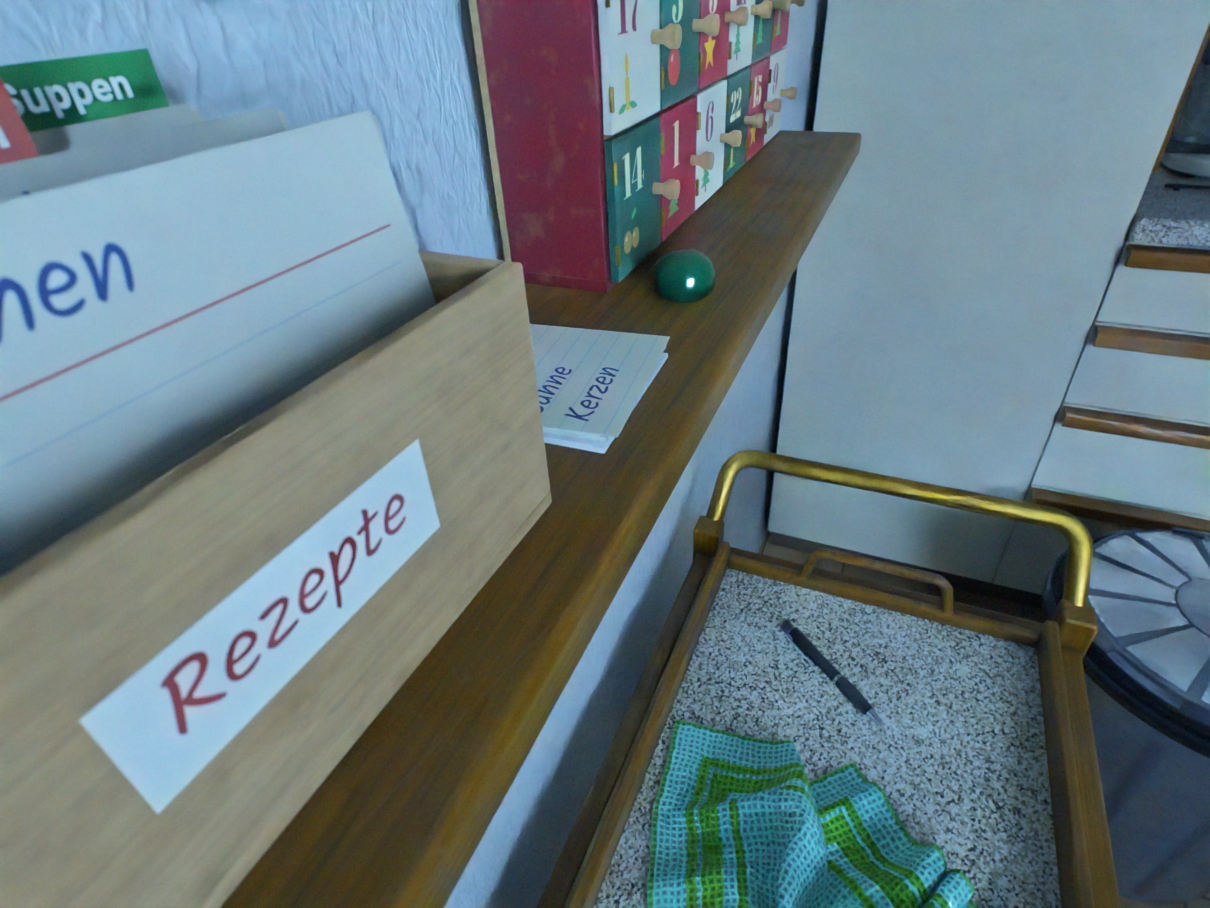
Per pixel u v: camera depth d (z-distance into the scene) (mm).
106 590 89
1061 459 1295
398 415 134
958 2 989
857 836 548
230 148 122
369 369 124
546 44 283
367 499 130
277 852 126
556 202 321
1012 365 1236
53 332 100
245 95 222
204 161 118
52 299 100
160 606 96
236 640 109
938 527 1482
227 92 216
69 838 91
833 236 1236
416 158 302
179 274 115
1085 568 696
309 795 133
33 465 99
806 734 627
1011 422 1294
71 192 101
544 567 184
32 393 98
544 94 295
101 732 92
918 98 1072
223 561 104
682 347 286
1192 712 844
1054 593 1027
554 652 162
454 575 164
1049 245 1111
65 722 88
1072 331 1167
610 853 537
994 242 1140
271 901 119
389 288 157
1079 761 601
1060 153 1039
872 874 517
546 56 286
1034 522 713
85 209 103
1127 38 940
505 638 165
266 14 223
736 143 445
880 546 1570
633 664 817
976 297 1198
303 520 117
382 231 154
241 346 126
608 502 205
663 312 316
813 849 507
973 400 1299
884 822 554
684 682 678
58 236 100
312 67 243
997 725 626
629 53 297
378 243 153
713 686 673
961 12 994
